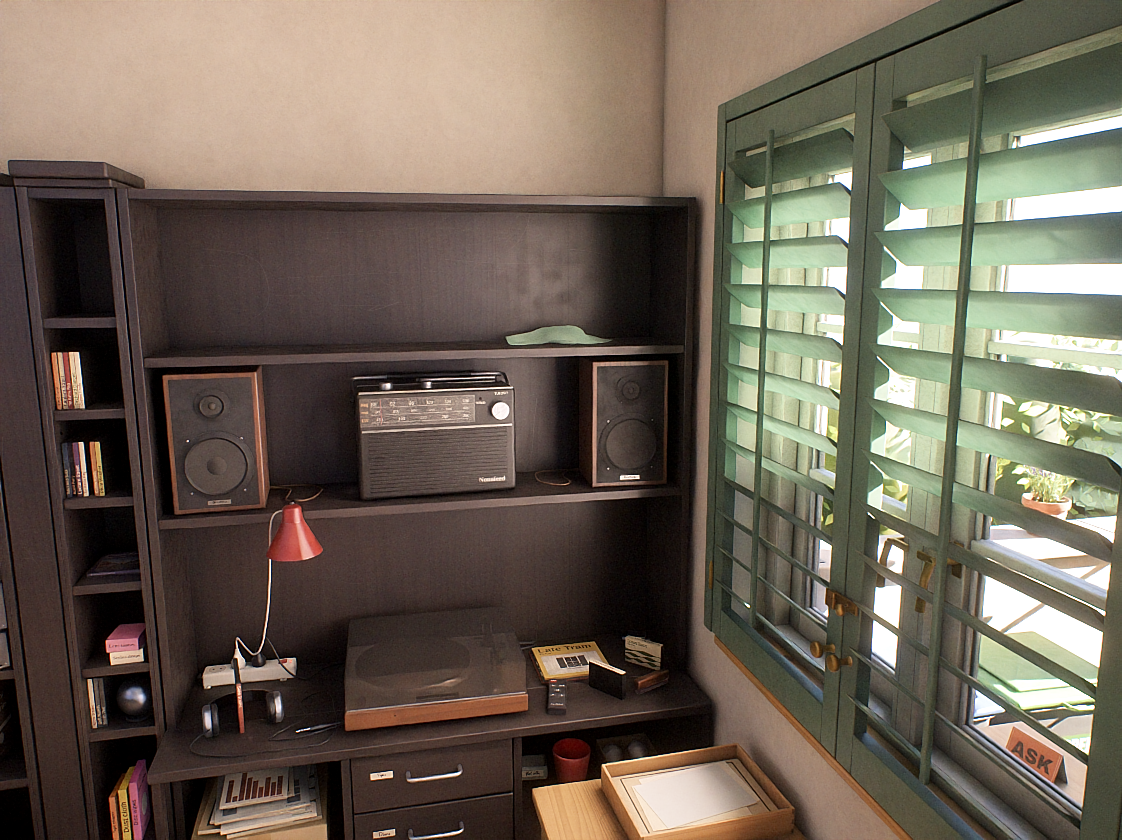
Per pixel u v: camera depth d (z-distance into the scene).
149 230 1.932
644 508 2.442
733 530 1.938
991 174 1.065
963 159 1.083
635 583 2.476
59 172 1.696
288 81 2.065
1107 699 0.925
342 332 2.168
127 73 1.985
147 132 2.016
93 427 2.066
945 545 1.130
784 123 1.572
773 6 1.662
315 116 2.092
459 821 1.994
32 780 1.921
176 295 2.065
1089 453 0.913
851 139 1.357
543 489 2.148
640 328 2.346
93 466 1.866
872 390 1.333
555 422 2.337
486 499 2.057
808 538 1.923
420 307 2.202
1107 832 0.933
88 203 1.866
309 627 2.280
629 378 2.108
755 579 1.706
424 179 2.176
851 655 1.426
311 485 2.191
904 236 1.219
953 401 1.095
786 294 1.584
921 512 1.436
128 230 1.773
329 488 2.169
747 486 1.978
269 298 2.115
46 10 1.927
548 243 2.248
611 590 2.463
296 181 2.108
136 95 1.997
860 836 1.485
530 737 2.485
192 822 2.096
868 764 1.391
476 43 2.148
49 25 1.934
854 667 1.419
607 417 2.120
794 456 1.928
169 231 2.037
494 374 2.242
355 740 1.923
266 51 2.043
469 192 2.207
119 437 2.090
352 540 2.266
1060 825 1.223
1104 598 1.140
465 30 2.137
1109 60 0.877
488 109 2.182
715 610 1.995
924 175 1.173
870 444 1.346
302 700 2.097
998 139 1.282
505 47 2.165
